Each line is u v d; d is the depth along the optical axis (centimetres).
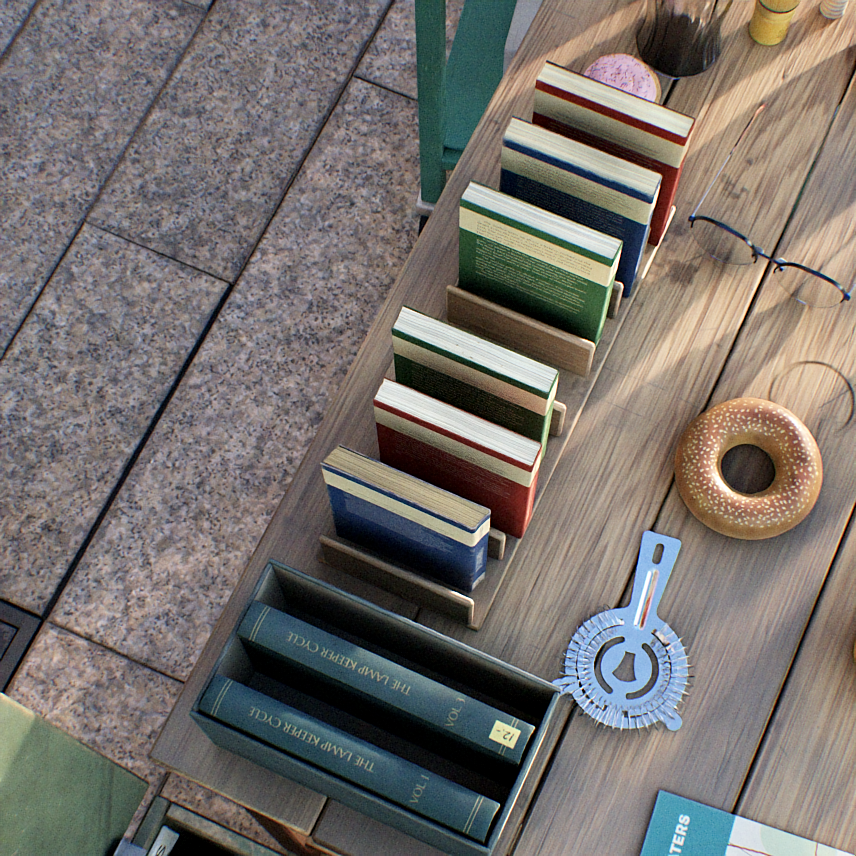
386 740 109.5
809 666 111.4
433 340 101.6
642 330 120.0
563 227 104.2
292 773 104.2
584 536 114.6
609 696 110.7
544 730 100.3
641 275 120.6
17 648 189.4
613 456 116.6
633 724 110.1
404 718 100.9
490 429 99.5
